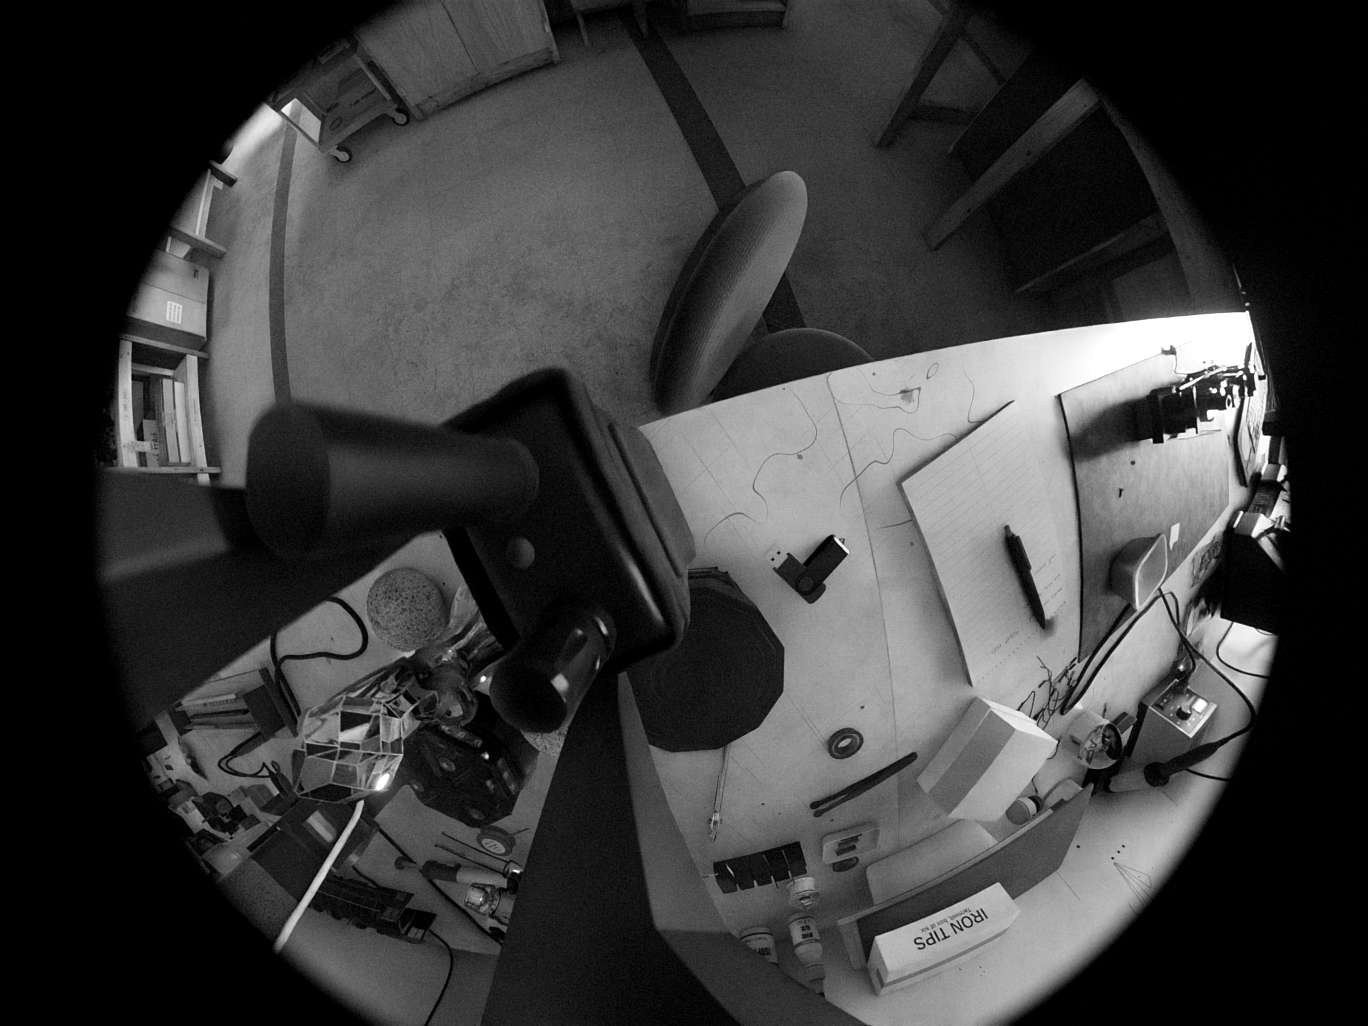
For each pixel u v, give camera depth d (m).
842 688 0.236
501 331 1.035
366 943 0.275
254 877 0.067
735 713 0.168
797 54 0.857
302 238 0.909
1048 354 0.205
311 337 0.991
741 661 0.164
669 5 0.787
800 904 0.254
